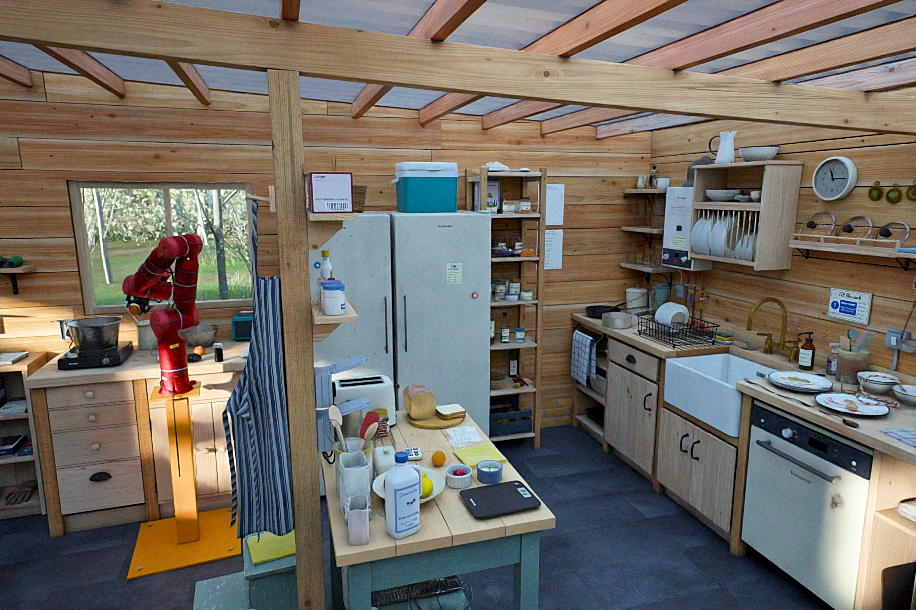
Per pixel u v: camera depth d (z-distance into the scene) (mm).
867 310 2911
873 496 2314
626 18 1602
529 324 4464
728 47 1855
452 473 2003
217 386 3328
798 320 3306
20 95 3301
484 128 4025
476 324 3633
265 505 2013
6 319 3475
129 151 3496
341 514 1785
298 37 1749
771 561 2830
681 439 3303
